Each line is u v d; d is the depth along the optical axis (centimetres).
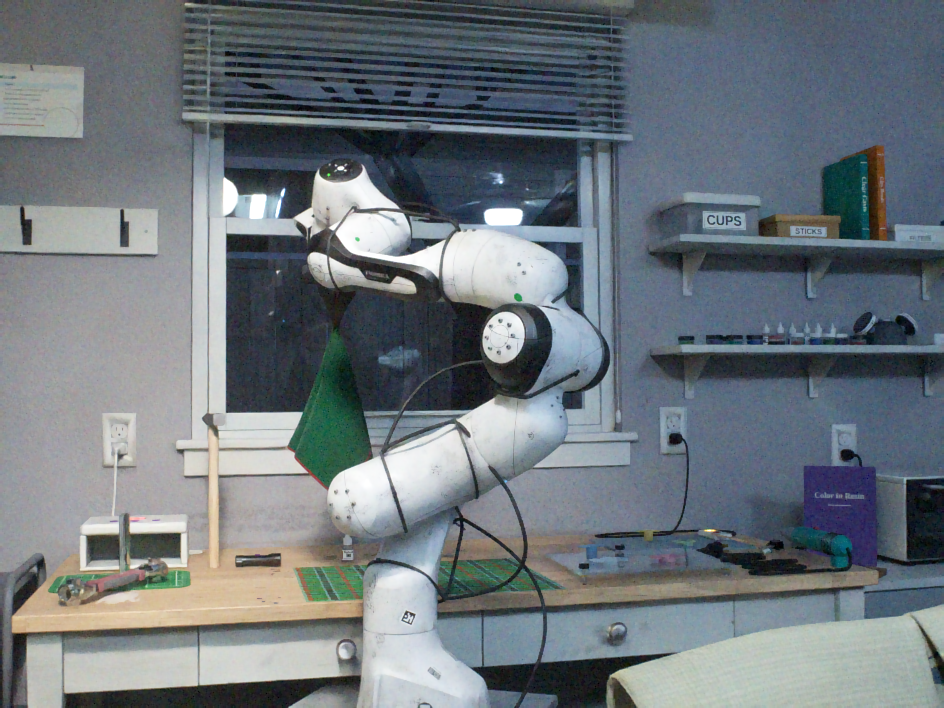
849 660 74.7
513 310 134.8
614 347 255.0
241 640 168.1
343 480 145.7
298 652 170.2
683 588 182.3
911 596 214.5
